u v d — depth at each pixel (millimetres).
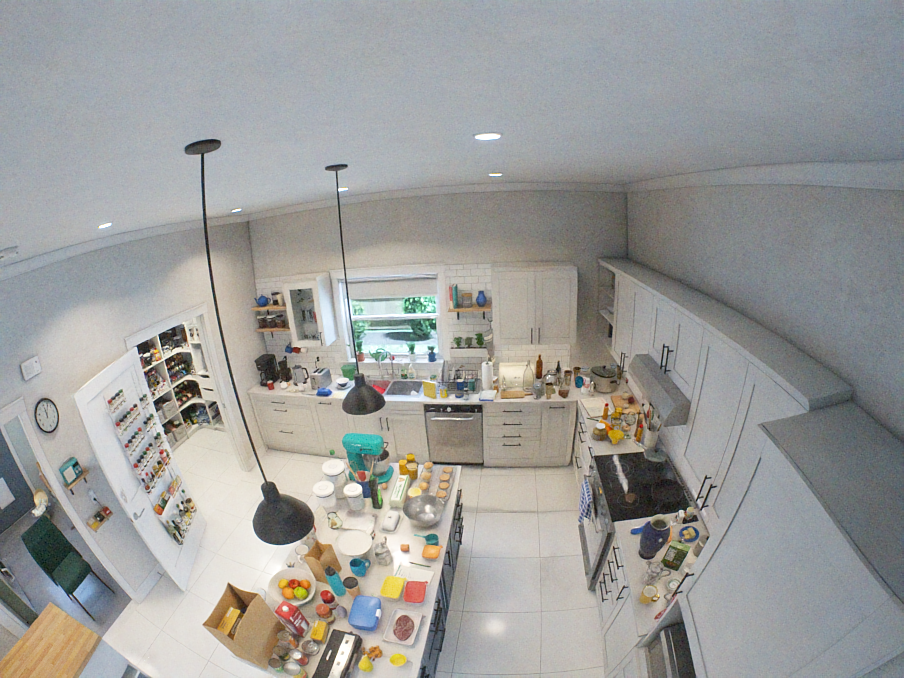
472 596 2447
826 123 395
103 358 2077
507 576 2620
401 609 1555
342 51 485
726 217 1683
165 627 1583
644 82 606
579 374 3990
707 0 219
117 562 1670
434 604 1604
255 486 3791
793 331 1132
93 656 614
